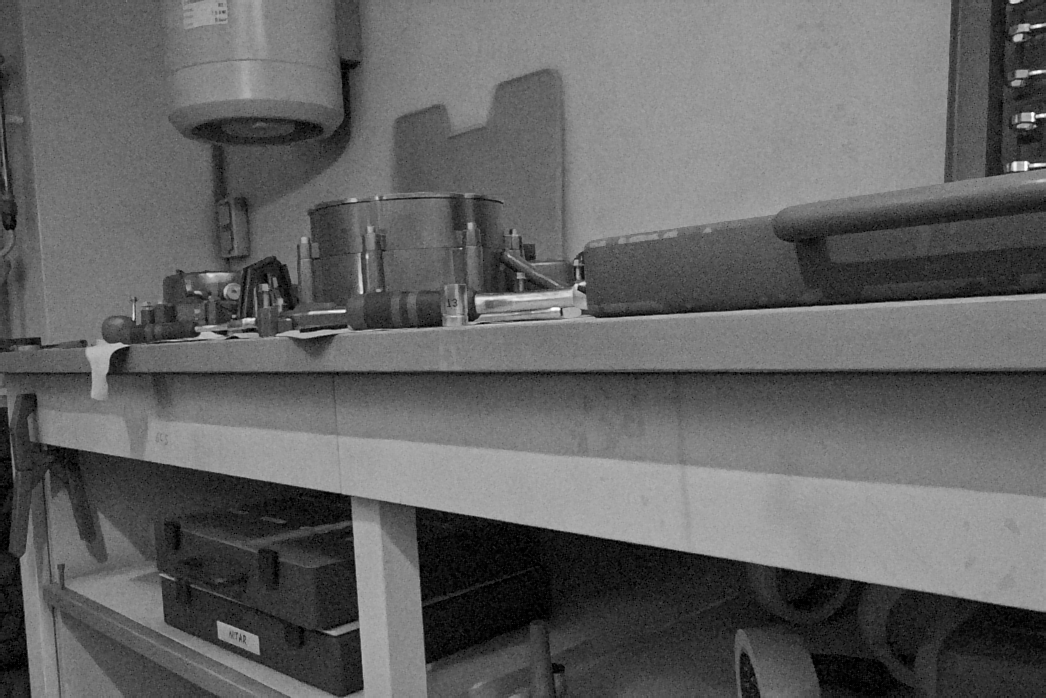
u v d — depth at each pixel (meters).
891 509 0.430
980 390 0.398
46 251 2.098
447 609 0.976
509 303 0.661
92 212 2.168
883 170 1.152
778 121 1.251
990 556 0.399
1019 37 0.928
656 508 0.529
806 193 1.229
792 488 0.466
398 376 0.698
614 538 0.554
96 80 2.179
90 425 1.175
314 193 2.088
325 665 0.893
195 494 1.538
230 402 0.896
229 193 2.375
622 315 0.530
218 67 1.700
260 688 0.920
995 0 0.942
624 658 0.940
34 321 2.159
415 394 0.684
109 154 2.197
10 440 1.431
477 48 1.668
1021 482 0.388
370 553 0.779
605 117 1.466
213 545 1.027
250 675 0.957
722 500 0.496
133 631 1.127
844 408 0.443
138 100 2.246
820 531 0.456
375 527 0.771
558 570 1.281
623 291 0.523
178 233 2.309
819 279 0.437
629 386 0.537
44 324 2.109
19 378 1.376
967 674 0.527
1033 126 0.907
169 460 1.008
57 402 1.260
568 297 0.640
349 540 0.977
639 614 1.074
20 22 2.085
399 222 0.856
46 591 1.360
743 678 0.722
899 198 0.373
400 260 0.857
